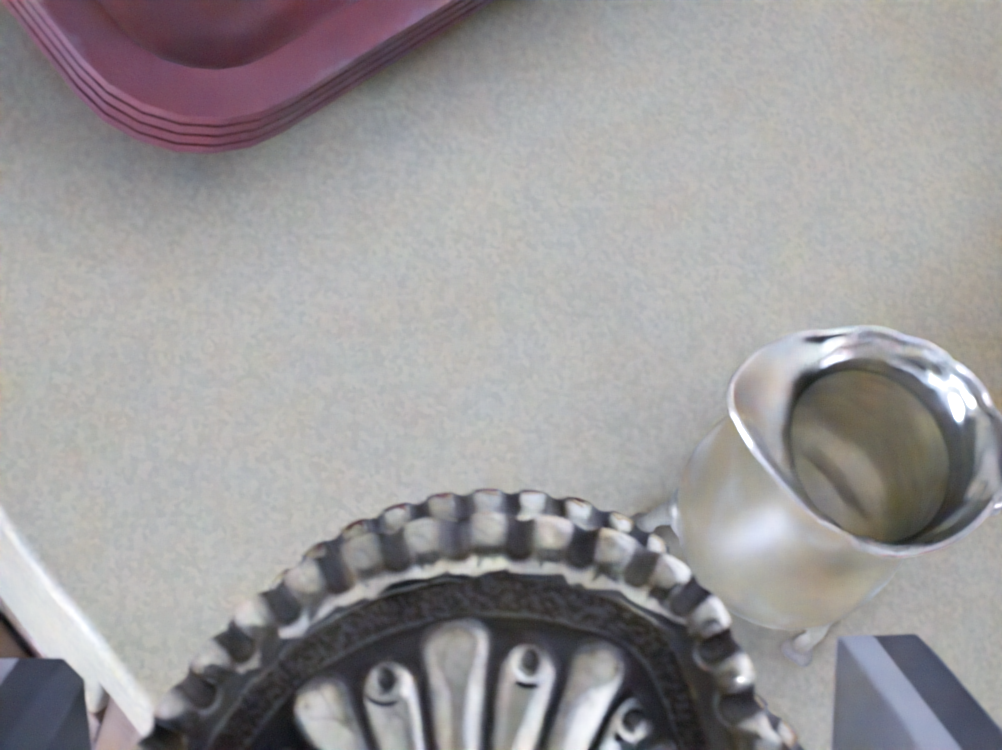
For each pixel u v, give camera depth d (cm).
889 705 14.3
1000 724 52.7
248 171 52.6
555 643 14.2
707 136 57.4
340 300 52.0
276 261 51.9
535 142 55.6
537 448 51.9
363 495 50.0
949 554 54.3
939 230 58.6
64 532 47.4
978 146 60.3
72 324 49.5
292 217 52.5
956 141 60.2
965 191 59.5
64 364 49.0
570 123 56.2
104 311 49.9
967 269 58.3
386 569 14.1
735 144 57.6
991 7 62.8
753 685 14.2
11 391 48.4
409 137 54.5
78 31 48.5
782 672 51.4
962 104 60.8
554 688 14.0
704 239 56.0
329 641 14.2
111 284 50.2
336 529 49.4
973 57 61.7
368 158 53.9
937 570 54.0
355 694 14.2
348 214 53.0
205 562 48.1
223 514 48.7
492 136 55.3
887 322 56.7
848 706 15.8
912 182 59.0
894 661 15.4
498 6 57.1
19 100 51.5
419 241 53.3
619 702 14.1
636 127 56.8
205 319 50.6
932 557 54.1
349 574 14.2
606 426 52.8
